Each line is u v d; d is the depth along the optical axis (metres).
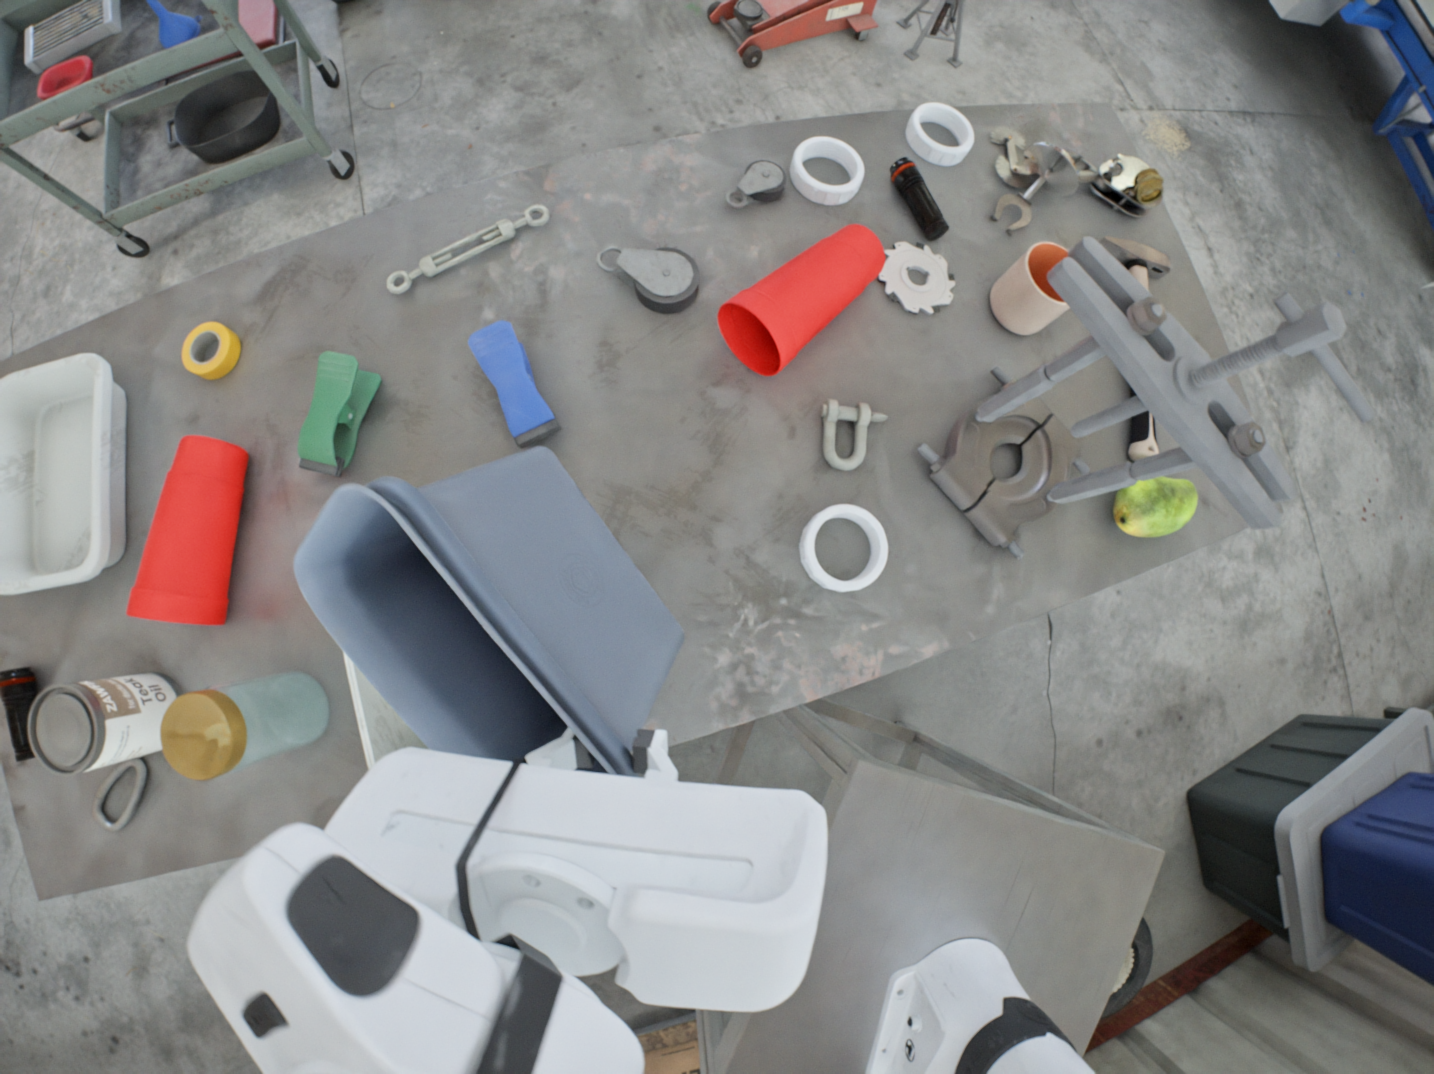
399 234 0.526
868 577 0.507
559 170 0.546
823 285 0.476
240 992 0.096
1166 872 1.395
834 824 0.531
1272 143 1.715
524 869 0.154
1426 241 1.783
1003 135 0.593
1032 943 0.535
